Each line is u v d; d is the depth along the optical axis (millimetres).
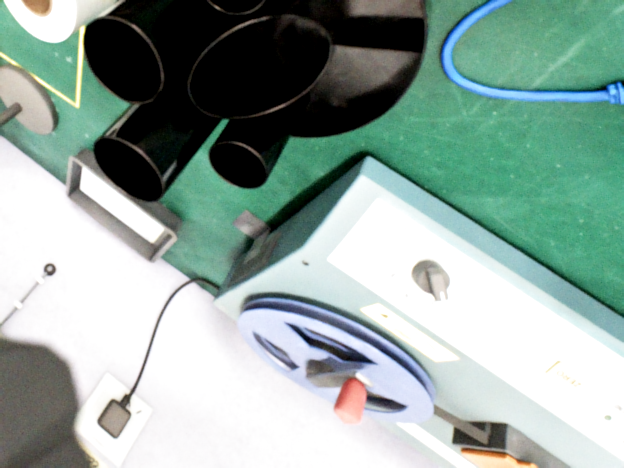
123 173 246
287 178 334
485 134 206
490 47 179
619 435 199
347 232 254
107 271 604
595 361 202
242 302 383
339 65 237
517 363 219
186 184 441
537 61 169
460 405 265
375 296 251
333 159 290
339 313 289
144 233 582
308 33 237
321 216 270
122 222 615
